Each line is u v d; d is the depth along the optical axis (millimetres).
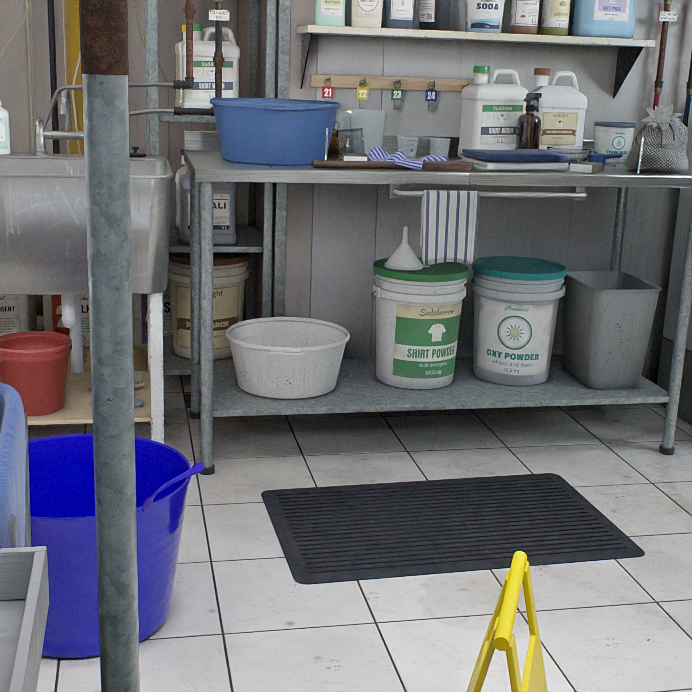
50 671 2025
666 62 3580
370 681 2031
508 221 3622
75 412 2972
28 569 566
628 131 3327
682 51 3581
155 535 2052
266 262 3528
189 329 3688
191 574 2425
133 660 723
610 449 3329
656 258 3771
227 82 3405
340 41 3346
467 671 2076
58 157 3135
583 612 2319
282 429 3397
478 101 3214
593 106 3571
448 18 3223
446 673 2067
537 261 3420
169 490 2305
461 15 3400
